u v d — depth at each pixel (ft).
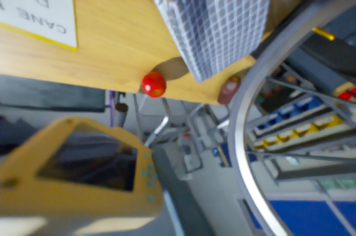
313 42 0.733
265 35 0.886
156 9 0.541
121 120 0.918
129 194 0.211
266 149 5.442
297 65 3.569
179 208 0.182
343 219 3.803
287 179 4.009
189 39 0.485
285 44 0.704
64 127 0.188
